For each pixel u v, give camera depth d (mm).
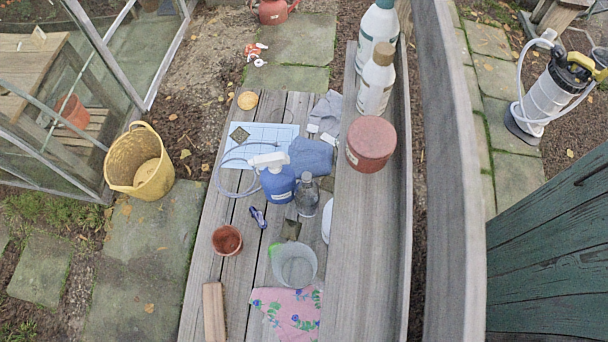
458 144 326
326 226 770
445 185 355
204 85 2188
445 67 381
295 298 847
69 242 1699
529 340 971
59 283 1585
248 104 1100
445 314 295
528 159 1931
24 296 1540
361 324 527
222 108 2099
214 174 1010
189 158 1944
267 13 2328
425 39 481
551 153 1955
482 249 275
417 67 2254
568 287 803
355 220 607
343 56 2291
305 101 1138
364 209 616
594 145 1990
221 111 2084
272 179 828
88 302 1545
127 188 1495
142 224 1762
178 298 1588
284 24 2446
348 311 537
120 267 1647
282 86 2169
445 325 289
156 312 1550
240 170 1027
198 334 814
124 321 1517
